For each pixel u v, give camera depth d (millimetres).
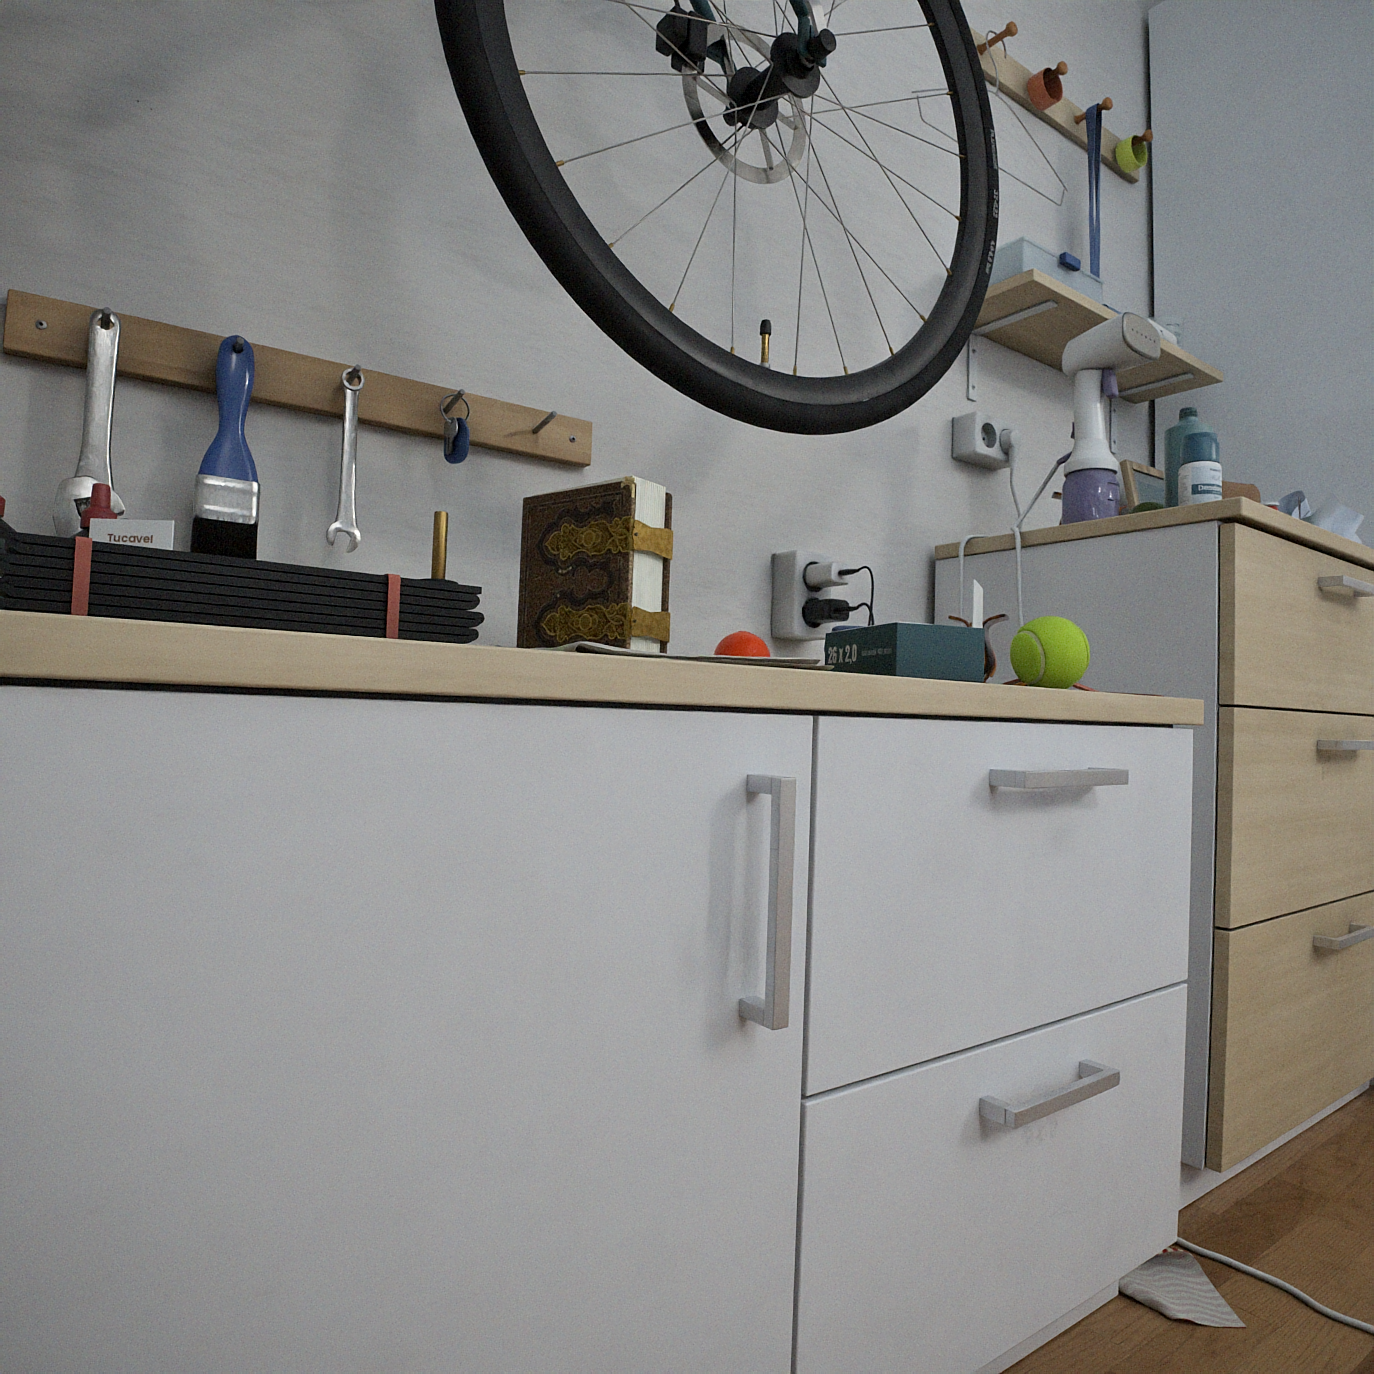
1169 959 803
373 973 398
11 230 719
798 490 1221
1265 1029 1043
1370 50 1451
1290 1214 1008
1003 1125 660
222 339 796
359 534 831
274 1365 369
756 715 527
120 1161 339
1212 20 1672
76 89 744
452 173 942
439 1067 414
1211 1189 1061
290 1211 375
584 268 730
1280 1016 1068
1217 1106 988
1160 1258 915
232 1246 362
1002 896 660
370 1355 393
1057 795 702
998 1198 656
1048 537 1197
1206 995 1004
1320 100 1514
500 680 429
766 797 530
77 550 375
